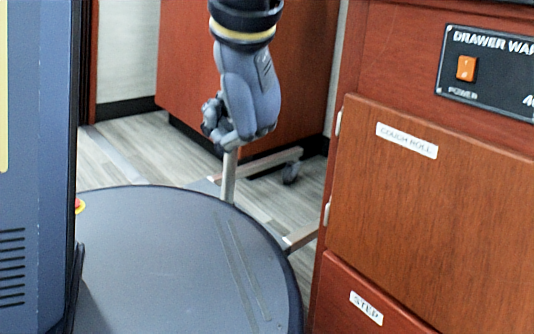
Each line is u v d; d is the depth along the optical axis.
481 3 0.506
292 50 1.342
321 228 0.730
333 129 0.701
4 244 0.406
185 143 1.557
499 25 0.497
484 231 0.500
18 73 0.382
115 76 1.690
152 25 1.764
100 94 1.660
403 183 0.581
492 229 0.493
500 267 0.487
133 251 0.606
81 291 0.526
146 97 1.808
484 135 0.515
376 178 0.615
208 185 1.059
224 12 0.309
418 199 0.564
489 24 0.506
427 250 0.557
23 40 0.378
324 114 1.540
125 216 0.685
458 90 0.533
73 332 0.468
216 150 0.375
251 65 0.339
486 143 0.499
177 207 0.724
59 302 0.456
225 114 0.422
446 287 0.538
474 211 0.508
